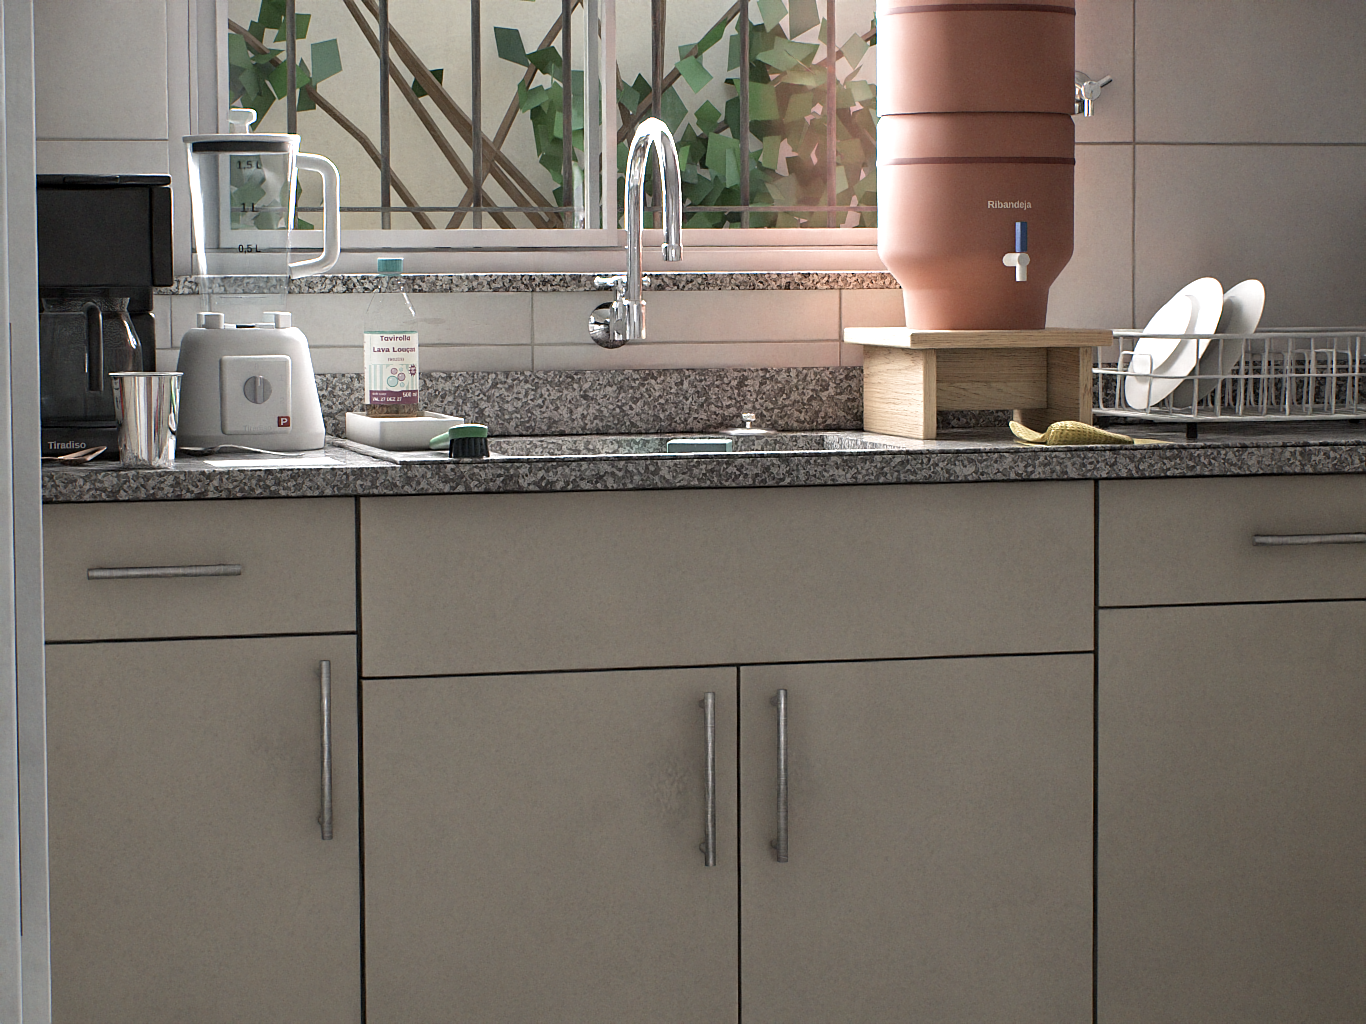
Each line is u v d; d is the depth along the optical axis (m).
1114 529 4.029
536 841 3.873
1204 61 4.635
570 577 3.863
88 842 3.743
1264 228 4.673
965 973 4.016
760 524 3.917
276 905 3.801
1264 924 4.111
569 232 4.445
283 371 4.044
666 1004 3.924
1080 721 4.033
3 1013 1.065
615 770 3.891
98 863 3.747
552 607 3.860
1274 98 4.665
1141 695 4.051
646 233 4.500
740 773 3.930
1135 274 4.629
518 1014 3.880
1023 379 4.378
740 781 3.931
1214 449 4.018
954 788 3.998
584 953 3.895
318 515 3.785
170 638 3.771
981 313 4.278
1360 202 4.707
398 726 3.823
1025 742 4.017
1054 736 4.026
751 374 4.471
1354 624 4.116
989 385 4.366
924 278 4.290
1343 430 4.418
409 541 3.813
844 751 3.960
